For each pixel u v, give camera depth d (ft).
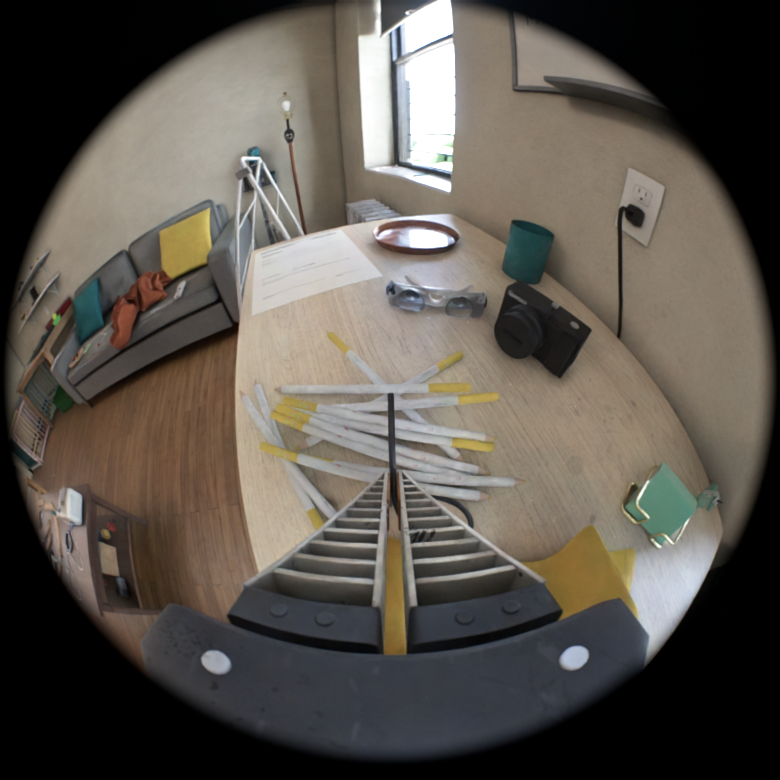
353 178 4.635
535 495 0.614
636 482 0.567
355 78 2.294
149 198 3.124
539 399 0.816
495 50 0.520
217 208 4.136
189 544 2.249
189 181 3.502
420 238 1.622
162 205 3.511
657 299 0.737
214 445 3.252
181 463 3.013
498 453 0.707
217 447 3.234
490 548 0.223
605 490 0.580
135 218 3.224
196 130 2.532
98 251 2.946
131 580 1.262
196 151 2.993
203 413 3.602
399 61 1.827
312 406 0.752
